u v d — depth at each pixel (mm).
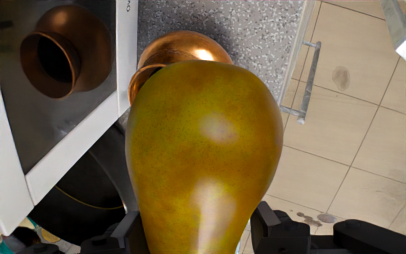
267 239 88
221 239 126
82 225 681
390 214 1591
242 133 112
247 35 395
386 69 1233
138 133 118
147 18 425
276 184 1731
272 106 124
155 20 423
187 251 126
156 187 117
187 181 111
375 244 86
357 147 1459
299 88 1407
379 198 1563
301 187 1688
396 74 1229
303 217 1795
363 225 102
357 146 1457
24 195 302
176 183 113
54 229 668
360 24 1181
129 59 426
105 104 404
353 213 1667
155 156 113
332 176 1588
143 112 118
